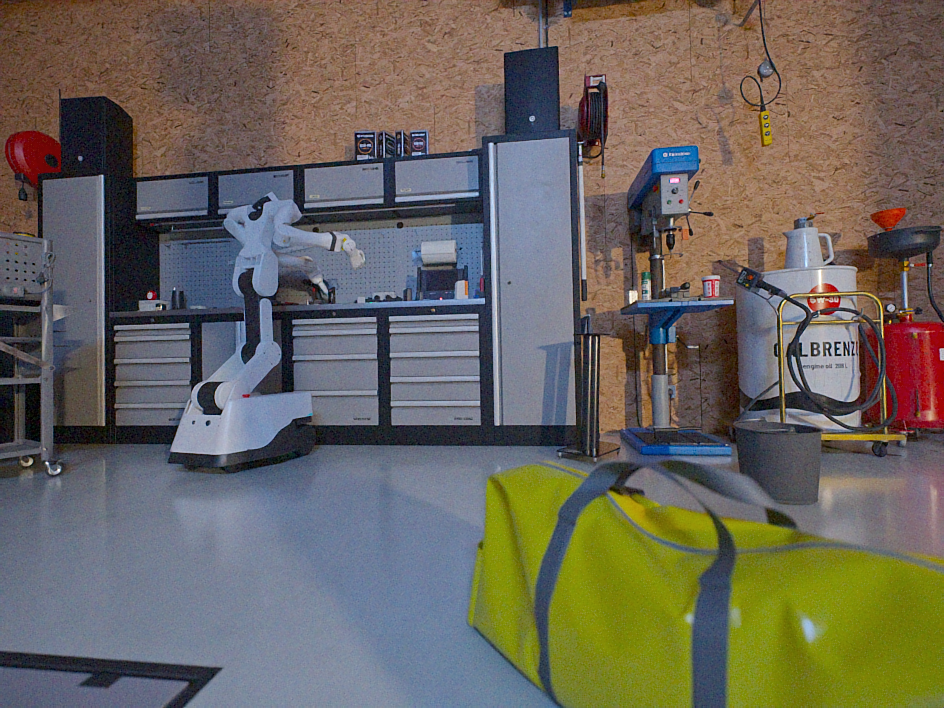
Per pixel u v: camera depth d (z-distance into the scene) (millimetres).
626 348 3143
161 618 974
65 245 3202
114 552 1322
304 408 2580
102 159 3255
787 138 3030
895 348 2528
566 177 2756
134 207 3338
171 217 3304
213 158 3574
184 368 3067
